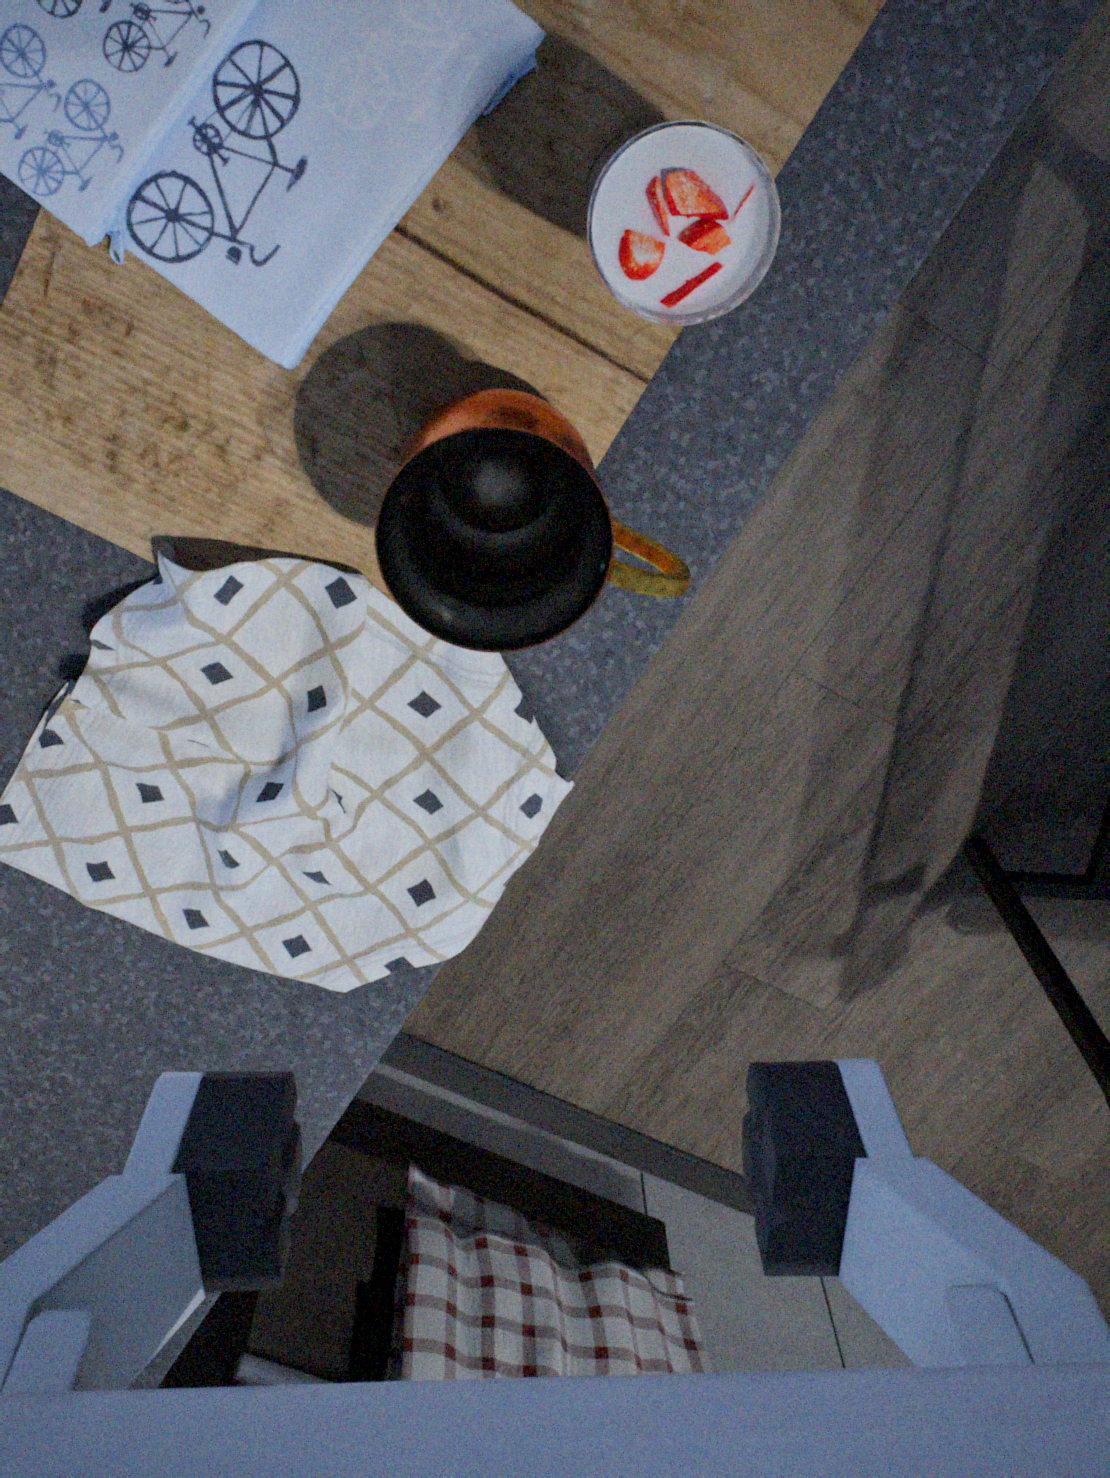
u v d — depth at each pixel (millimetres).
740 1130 2033
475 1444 96
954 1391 102
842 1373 104
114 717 658
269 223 551
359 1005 754
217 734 648
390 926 722
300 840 687
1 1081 768
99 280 567
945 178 564
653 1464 95
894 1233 132
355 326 580
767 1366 1669
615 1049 1948
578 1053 1949
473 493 616
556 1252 1527
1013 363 1509
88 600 635
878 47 540
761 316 587
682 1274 1724
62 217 537
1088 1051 1423
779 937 1867
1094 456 1564
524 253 570
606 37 533
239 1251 137
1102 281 1471
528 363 591
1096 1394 101
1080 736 1738
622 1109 2003
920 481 1568
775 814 1773
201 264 558
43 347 579
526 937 1848
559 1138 1815
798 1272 143
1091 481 1578
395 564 533
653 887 1819
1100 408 1537
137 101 522
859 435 1539
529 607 552
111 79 520
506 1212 1526
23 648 644
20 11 508
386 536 525
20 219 556
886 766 1746
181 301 572
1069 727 1731
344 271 559
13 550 622
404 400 596
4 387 586
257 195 547
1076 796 1781
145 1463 95
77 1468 94
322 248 555
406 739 671
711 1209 1868
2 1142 789
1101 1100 2036
